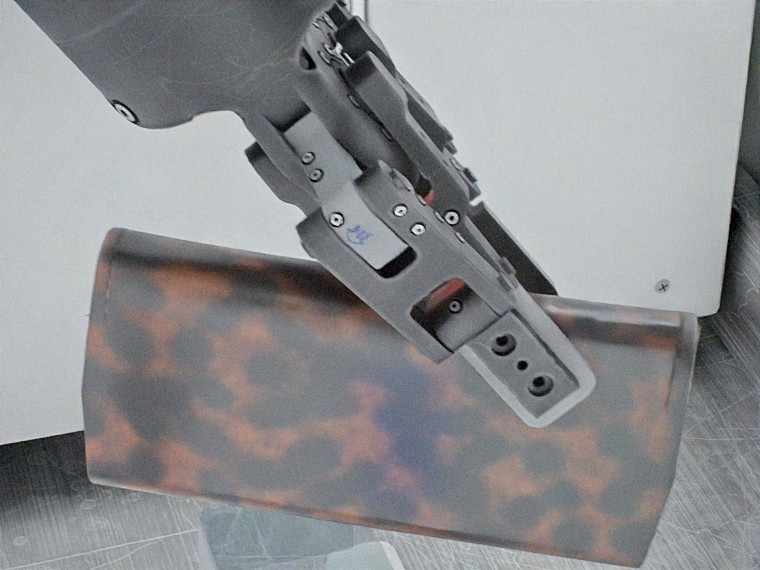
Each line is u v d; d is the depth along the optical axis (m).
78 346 0.767
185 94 0.462
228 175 0.746
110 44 0.457
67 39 0.464
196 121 0.729
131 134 0.723
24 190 0.722
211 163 0.741
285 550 0.764
